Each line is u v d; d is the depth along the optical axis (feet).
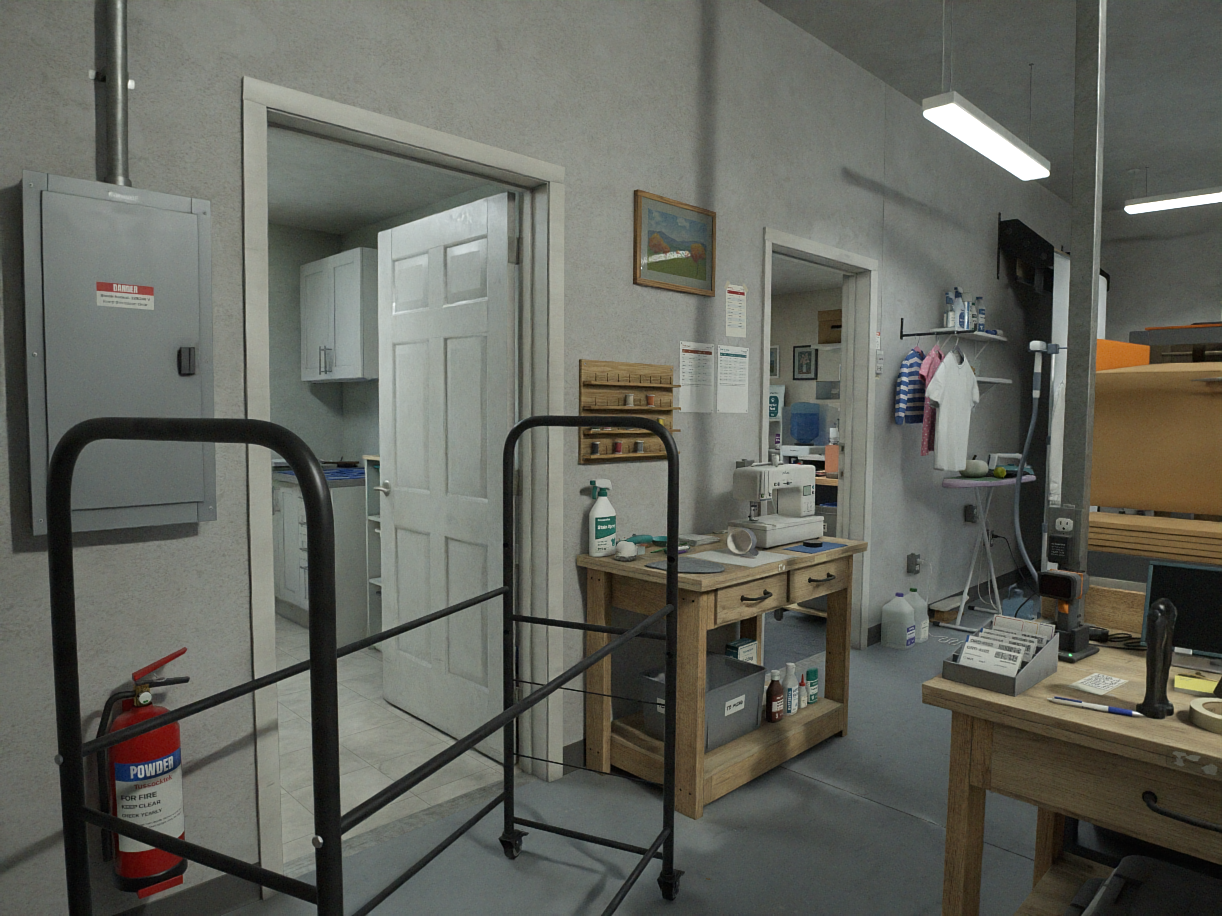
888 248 13.994
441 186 13.326
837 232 12.739
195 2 5.949
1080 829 6.507
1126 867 5.109
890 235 14.025
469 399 9.445
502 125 8.030
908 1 10.883
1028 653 4.608
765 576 8.658
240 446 6.383
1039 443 20.396
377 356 14.545
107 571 5.751
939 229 15.459
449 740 9.998
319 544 2.828
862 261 13.263
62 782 3.533
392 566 10.925
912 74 13.279
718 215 10.564
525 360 8.806
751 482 9.556
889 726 10.532
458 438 9.645
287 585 15.145
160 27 5.792
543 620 6.989
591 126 8.884
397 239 10.489
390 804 8.335
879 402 14.033
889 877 7.059
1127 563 5.904
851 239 13.064
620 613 9.624
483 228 9.099
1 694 5.321
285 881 3.034
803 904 6.668
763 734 9.144
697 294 10.293
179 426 3.079
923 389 14.302
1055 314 17.243
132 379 5.534
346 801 8.383
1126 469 6.339
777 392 24.873
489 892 6.812
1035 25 11.464
